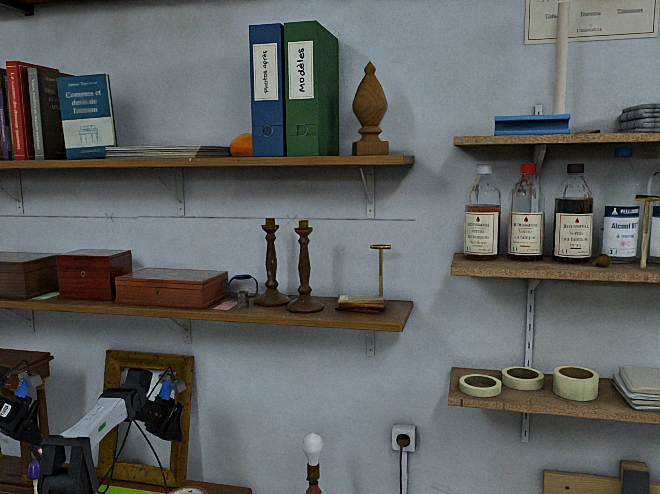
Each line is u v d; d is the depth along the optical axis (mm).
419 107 1548
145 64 1724
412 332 1645
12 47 1827
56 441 1191
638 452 1541
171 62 1703
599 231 1484
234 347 1792
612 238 1368
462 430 1651
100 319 1898
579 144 1452
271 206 1693
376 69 1561
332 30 1574
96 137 1595
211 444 1864
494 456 1640
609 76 1426
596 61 1428
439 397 1654
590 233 1375
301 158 1402
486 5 1470
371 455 1732
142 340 1870
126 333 1881
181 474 1779
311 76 1371
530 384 1444
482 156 1527
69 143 1605
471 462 1659
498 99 1496
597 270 1300
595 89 1438
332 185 1639
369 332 1672
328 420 1750
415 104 1550
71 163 1561
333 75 1517
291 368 1754
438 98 1533
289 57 1377
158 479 1797
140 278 1607
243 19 1631
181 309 1563
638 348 1503
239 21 1634
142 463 1941
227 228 1738
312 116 1385
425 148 1560
